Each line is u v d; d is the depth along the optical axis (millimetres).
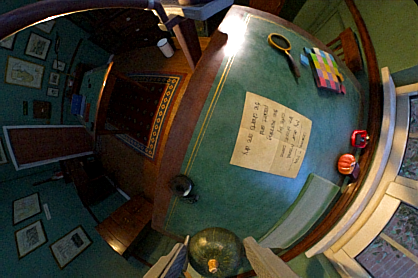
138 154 1357
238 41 153
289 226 194
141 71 1134
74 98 471
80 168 872
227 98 192
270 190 202
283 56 132
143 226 840
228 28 146
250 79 172
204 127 213
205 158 223
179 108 218
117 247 434
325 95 115
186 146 229
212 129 210
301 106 150
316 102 132
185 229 285
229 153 211
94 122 516
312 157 159
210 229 85
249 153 200
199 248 62
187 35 220
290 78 143
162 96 1127
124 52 1145
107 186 1521
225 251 55
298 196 180
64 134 900
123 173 1549
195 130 218
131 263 517
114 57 1222
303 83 134
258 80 168
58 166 785
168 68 1049
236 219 235
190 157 230
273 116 175
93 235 526
